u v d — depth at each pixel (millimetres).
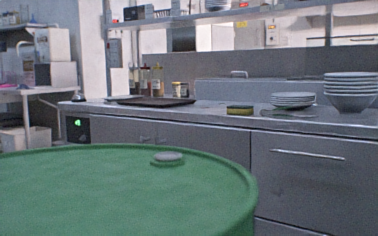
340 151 1310
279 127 1452
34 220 492
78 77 3911
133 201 549
